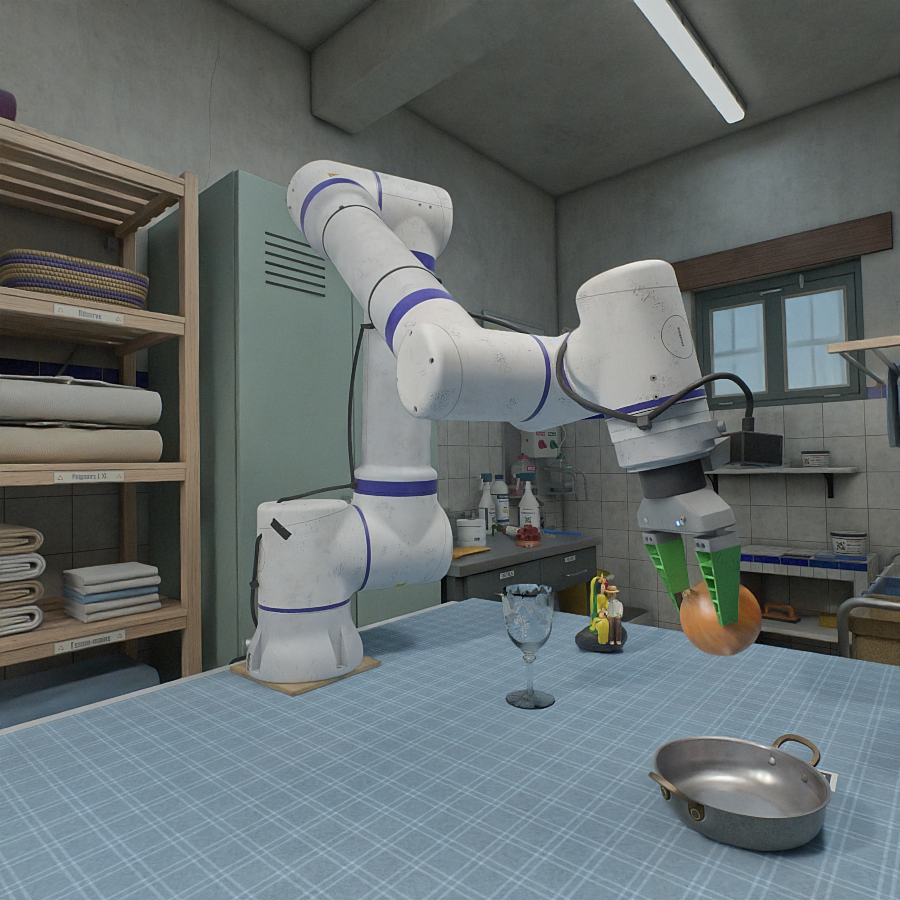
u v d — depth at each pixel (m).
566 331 0.679
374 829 0.578
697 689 0.917
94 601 1.275
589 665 1.037
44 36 1.562
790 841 0.518
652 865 0.517
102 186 1.404
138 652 1.689
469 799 0.627
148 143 1.756
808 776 0.596
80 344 1.597
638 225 3.118
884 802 0.602
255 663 0.987
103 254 1.656
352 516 1.048
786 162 2.653
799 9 2.024
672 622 2.982
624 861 0.524
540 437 3.077
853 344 1.370
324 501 1.045
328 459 1.563
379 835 0.568
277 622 0.977
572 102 2.542
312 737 0.779
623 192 3.176
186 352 1.395
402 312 0.672
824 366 2.612
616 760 0.703
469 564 1.882
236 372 1.393
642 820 0.584
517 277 3.149
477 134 2.779
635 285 0.564
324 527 0.993
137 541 1.698
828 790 0.553
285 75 2.119
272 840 0.563
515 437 3.065
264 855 0.541
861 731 0.761
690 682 0.946
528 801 0.621
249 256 1.412
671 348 0.562
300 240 1.521
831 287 2.586
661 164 3.037
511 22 1.747
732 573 0.550
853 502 2.477
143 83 1.749
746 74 2.370
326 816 0.601
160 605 1.378
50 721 0.840
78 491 1.591
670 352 0.561
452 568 1.866
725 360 2.891
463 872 0.514
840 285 2.564
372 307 0.733
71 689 1.292
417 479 1.067
